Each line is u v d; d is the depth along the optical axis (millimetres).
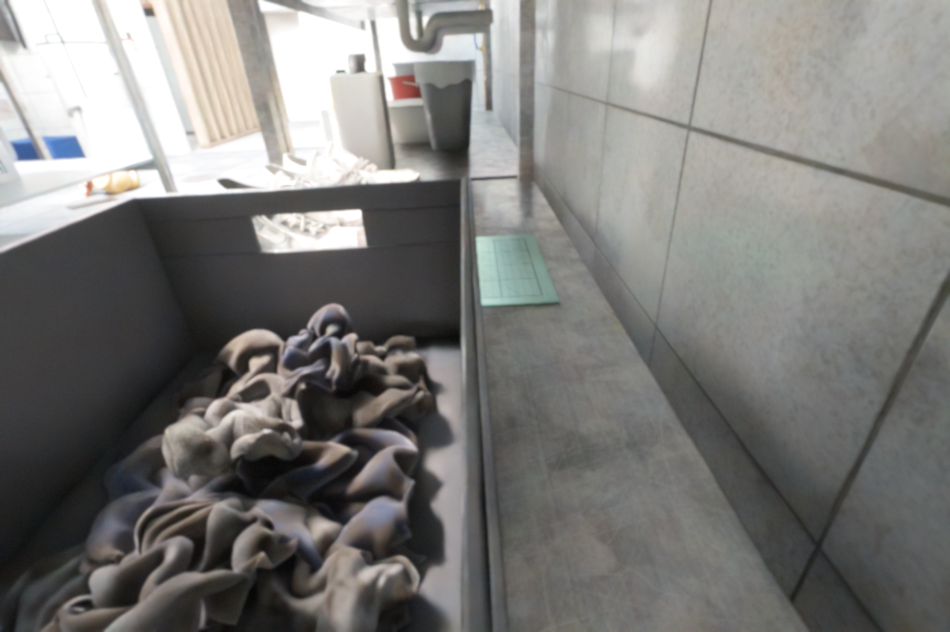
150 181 2296
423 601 246
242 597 190
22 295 299
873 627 233
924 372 198
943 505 194
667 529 282
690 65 382
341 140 1166
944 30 183
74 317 335
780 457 296
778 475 299
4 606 232
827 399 253
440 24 1237
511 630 237
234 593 188
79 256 342
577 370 427
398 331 475
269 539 207
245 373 401
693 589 250
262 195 403
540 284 586
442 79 1378
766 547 316
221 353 404
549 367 433
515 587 256
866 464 230
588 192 726
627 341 465
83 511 309
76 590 241
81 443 335
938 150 187
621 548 273
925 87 191
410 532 268
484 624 84
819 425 260
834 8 235
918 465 203
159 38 3704
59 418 319
